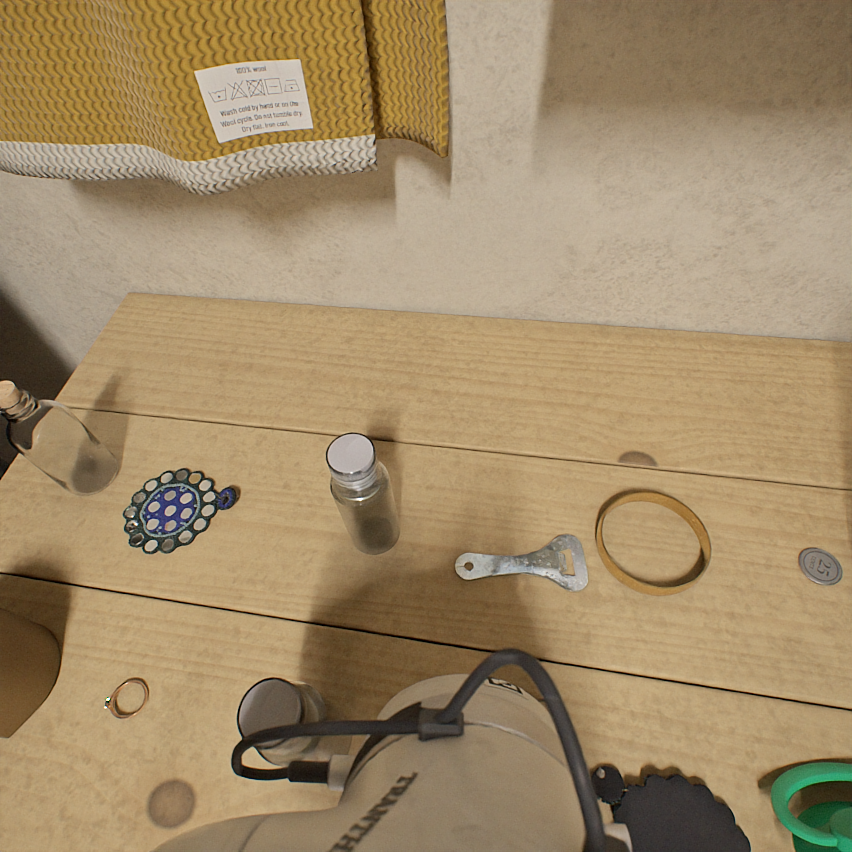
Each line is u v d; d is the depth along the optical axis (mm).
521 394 427
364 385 443
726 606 328
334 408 432
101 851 280
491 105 339
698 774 282
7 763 306
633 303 445
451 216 407
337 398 437
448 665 319
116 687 325
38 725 316
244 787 292
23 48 267
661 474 380
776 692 301
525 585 343
